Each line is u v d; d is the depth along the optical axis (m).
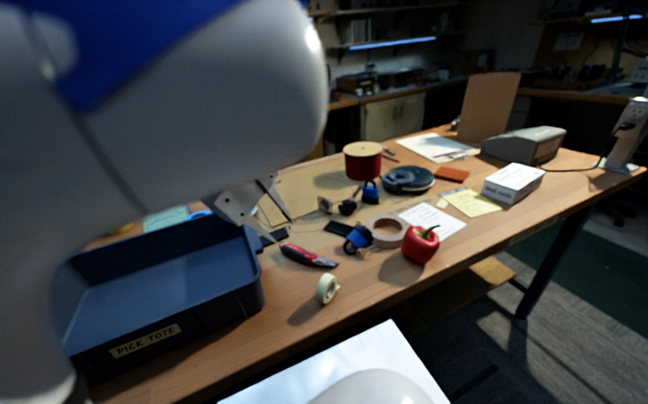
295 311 0.485
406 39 2.630
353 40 2.407
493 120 1.041
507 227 0.627
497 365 1.111
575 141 2.297
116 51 0.058
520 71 2.031
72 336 0.483
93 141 0.063
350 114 2.314
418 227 0.565
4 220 0.058
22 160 0.054
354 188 0.874
